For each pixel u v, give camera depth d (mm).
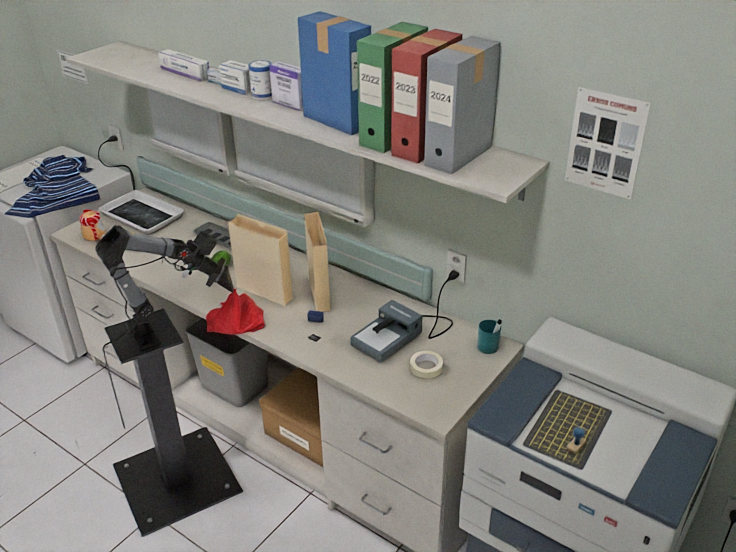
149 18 3134
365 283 3051
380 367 2636
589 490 2058
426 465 2527
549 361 2408
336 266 3167
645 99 2073
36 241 3393
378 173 2782
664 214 2196
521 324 2714
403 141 2311
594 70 2119
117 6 3221
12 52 3650
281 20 2714
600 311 2487
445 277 2827
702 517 2638
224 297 2974
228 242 3303
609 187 2257
